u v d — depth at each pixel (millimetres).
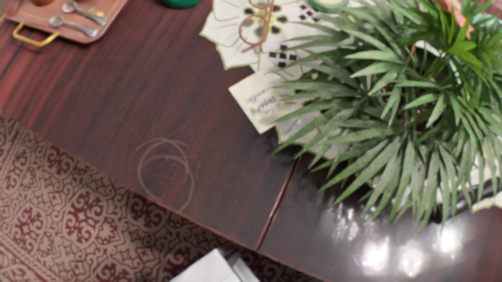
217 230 390
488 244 376
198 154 415
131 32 467
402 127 287
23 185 1003
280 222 392
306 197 400
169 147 418
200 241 958
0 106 439
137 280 925
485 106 263
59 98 440
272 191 402
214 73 445
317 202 398
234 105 432
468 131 221
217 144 418
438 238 382
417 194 301
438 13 244
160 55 455
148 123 427
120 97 438
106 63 453
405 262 375
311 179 406
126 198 993
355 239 385
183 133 423
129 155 416
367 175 304
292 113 349
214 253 467
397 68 276
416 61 371
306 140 418
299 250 383
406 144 305
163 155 415
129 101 436
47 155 1032
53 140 422
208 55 453
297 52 453
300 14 472
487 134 237
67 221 972
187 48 457
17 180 1008
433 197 308
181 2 457
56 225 968
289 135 420
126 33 467
